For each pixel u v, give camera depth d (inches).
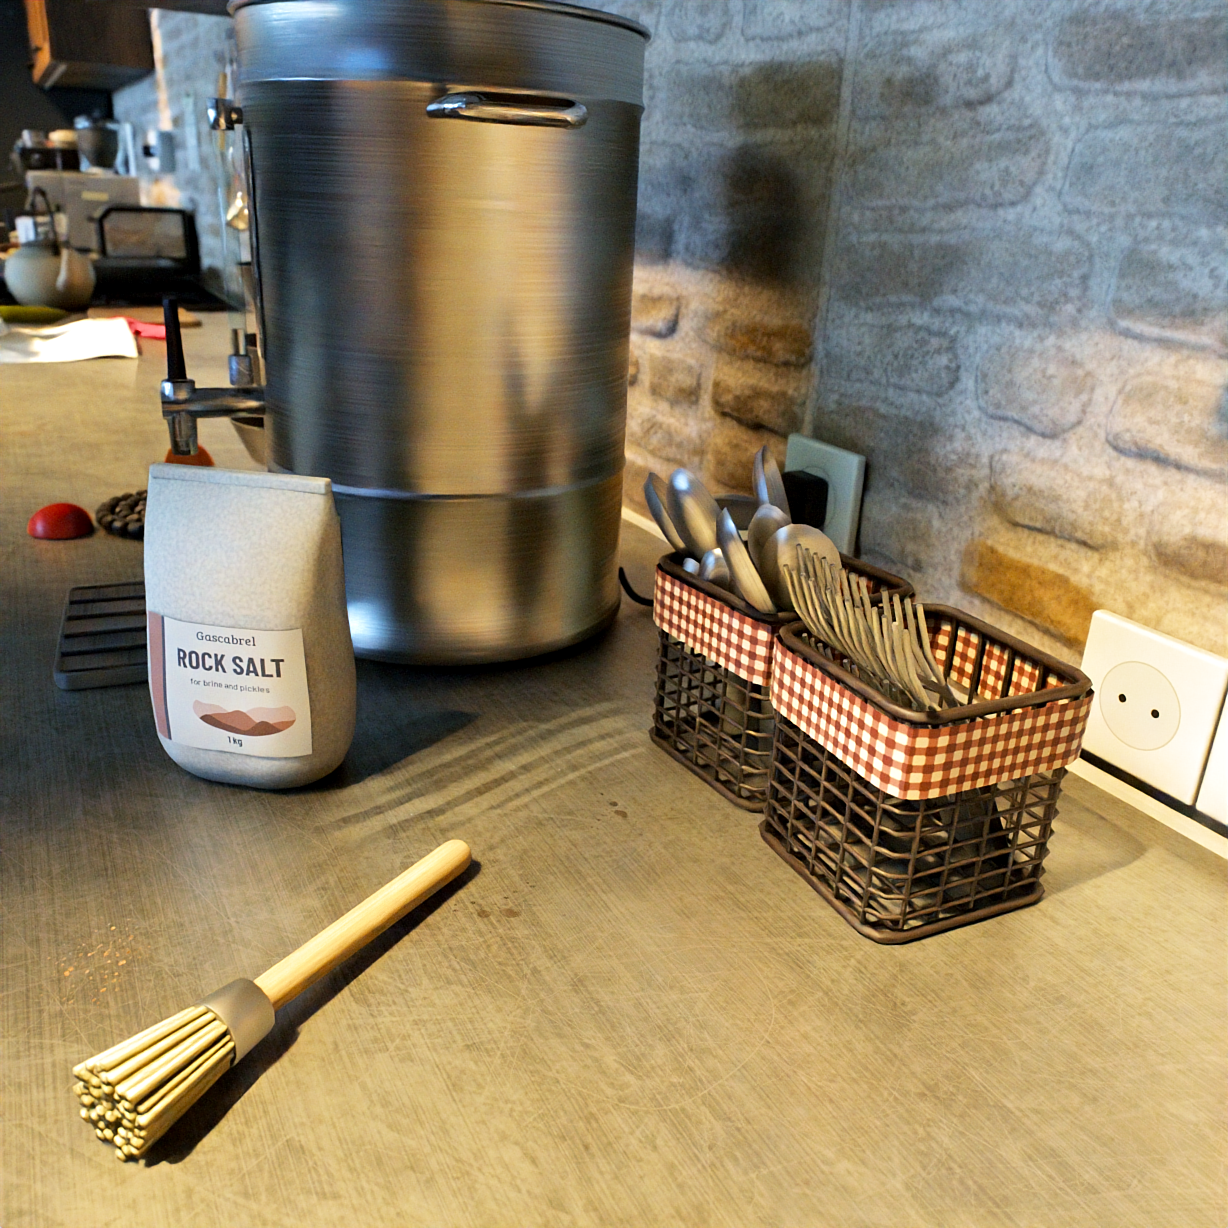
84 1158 14.46
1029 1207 14.39
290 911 19.48
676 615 24.07
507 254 25.44
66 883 19.95
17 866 20.36
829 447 31.71
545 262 25.97
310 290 26.07
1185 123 21.64
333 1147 14.80
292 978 16.75
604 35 25.21
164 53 136.33
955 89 26.36
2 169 192.02
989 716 27.88
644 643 31.66
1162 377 22.78
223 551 21.45
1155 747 23.37
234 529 21.53
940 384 28.25
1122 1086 16.45
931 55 26.89
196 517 21.74
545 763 24.85
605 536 30.70
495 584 28.39
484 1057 16.44
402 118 23.98
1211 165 21.17
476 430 26.73
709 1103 15.80
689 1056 16.64
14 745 24.56
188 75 122.22
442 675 29.02
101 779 23.37
